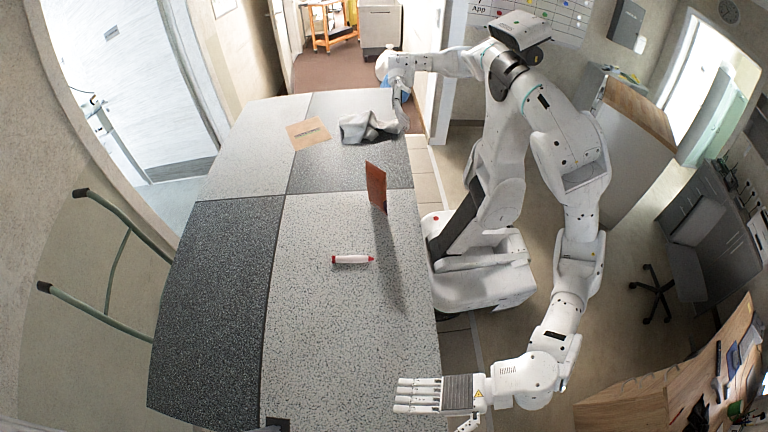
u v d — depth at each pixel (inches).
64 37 30.17
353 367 23.03
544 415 41.01
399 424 19.75
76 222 20.53
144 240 29.15
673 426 13.69
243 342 23.90
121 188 30.15
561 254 21.99
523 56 18.46
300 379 22.10
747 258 24.57
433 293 45.08
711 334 39.61
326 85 119.54
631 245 65.21
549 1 55.96
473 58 27.06
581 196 17.71
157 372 20.34
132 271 32.08
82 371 15.64
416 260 29.94
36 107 10.20
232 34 64.12
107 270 26.24
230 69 66.72
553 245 66.43
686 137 85.20
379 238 31.68
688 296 35.36
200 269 28.71
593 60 71.20
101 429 13.80
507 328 53.84
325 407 20.60
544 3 56.87
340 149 41.40
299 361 23.17
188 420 17.84
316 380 22.13
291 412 20.07
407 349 24.09
